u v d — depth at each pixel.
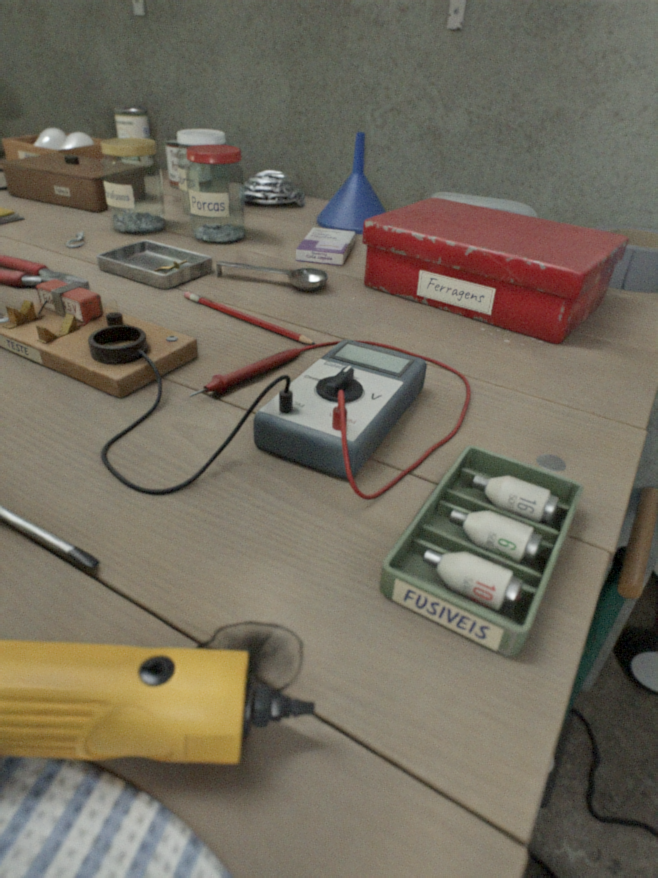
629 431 0.447
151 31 1.046
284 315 0.600
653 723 1.181
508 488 0.348
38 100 1.271
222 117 1.052
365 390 0.422
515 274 0.557
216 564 0.320
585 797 1.060
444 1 0.790
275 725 0.248
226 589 0.306
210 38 0.993
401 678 0.268
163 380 0.482
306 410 0.396
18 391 0.458
